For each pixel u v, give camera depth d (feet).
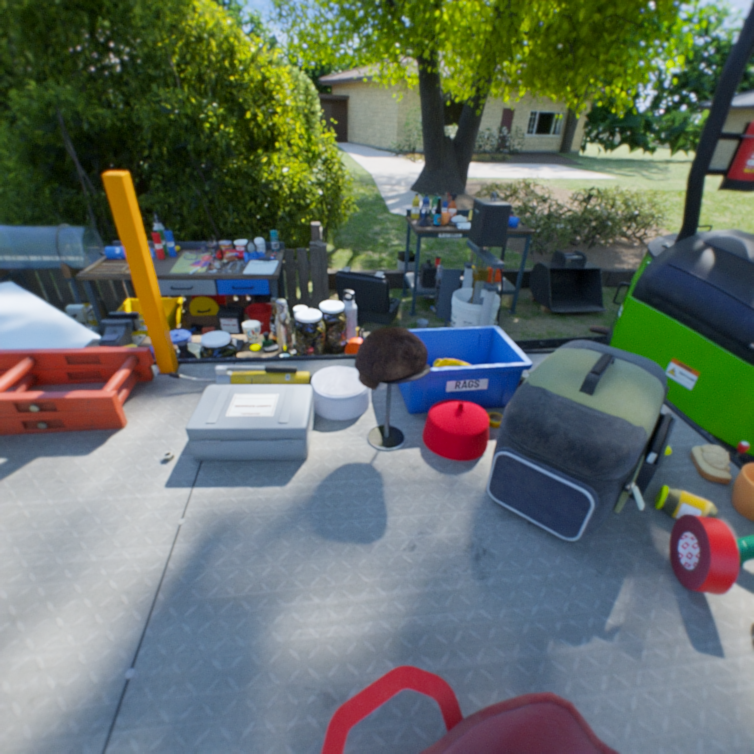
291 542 2.946
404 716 2.121
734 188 5.937
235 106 15.580
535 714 1.776
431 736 2.057
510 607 2.613
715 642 2.482
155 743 1.996
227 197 15.320
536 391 3.069
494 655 2.377
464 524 3.130
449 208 13.940
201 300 11.185
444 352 4.820
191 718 2.082
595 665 2.353
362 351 3.336
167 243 10.581
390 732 2.065
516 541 3.022
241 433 3.432
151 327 4.416
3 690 2.151
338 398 4.013
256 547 2.902
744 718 2.168
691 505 3.109
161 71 14.202
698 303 5.586
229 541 2.934
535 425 2.828
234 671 2.262
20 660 2.268
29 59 14.105
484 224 7.684
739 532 3.163
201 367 4.853
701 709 2.195
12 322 7.490
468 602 2.630
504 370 4.068
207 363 4.933
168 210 15.062
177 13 13.257
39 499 3.178
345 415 4.105
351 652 2.363
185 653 2.327
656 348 6.198
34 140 13.621
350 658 2.337
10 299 8.329
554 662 2.358
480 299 9.258
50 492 3.238
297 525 3.067
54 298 12.068
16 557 2.772
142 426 3.935
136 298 12.357
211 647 2.357
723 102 5.523
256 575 2.729
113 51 14.507
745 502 3.219
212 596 2.602
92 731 2.025
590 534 2.968
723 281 5.458
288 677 2.247
